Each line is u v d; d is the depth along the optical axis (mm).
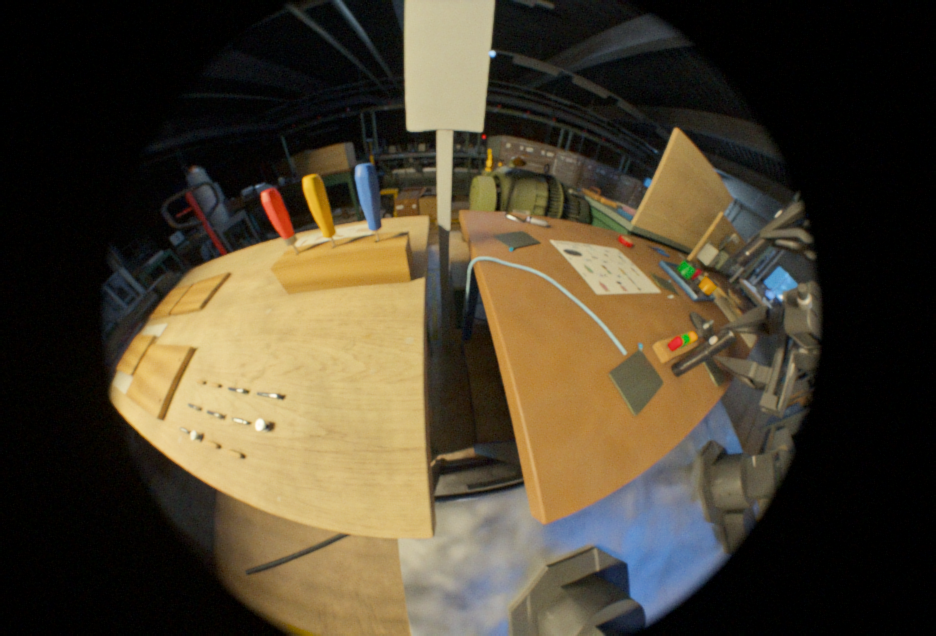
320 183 184
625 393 176
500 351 232
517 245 386
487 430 705
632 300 304
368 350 228
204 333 201
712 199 432
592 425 158
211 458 87
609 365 207
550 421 164
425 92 261
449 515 174
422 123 323
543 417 167
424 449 160
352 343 233
